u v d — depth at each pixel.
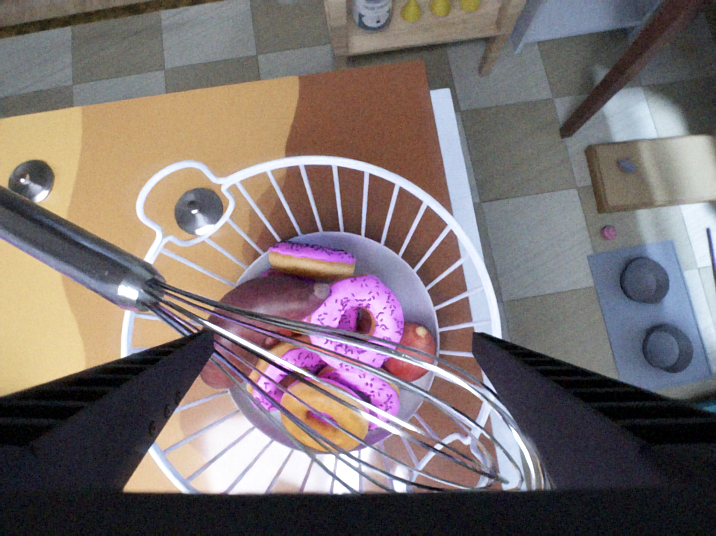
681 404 0.086
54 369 0.589
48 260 0.181
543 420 0.101
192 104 0.658
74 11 1.491
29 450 0.064
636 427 0.077
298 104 0.658
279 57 1.456
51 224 0.184
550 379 0.103
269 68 1.449
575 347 1.289
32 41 1.471
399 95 0.660
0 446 0.064
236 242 0.620
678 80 1.444
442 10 1.222
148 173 0.639
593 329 1.298
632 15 1.411
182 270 0.613
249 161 0.642
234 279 0.611
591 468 0.081
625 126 1.414
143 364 0.117
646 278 1.320
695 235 1.349
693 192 1.327
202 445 0.572
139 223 0.625
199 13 1.487
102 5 1.495
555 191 1.375
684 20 0.869
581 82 1.441
